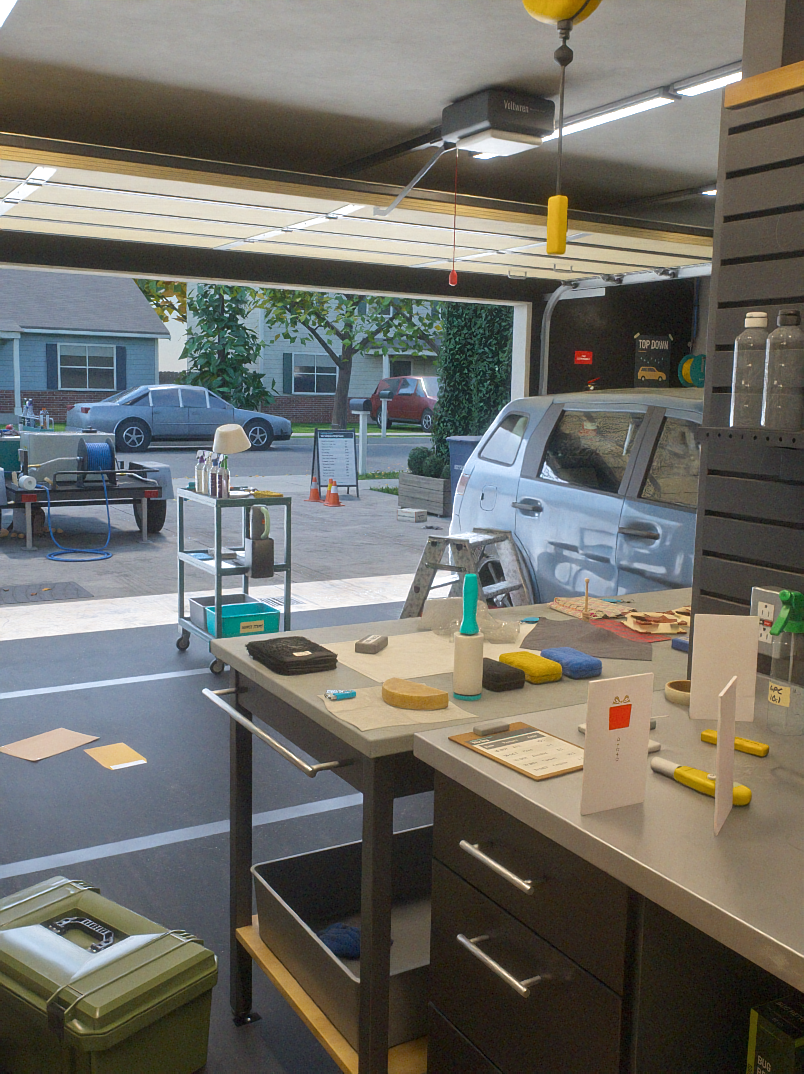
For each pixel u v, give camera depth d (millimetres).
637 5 2882
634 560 4799
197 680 5082
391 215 5078
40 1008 2019
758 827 1326
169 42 3285
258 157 4922
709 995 1390
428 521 11361
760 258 1829
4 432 10117
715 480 1926
